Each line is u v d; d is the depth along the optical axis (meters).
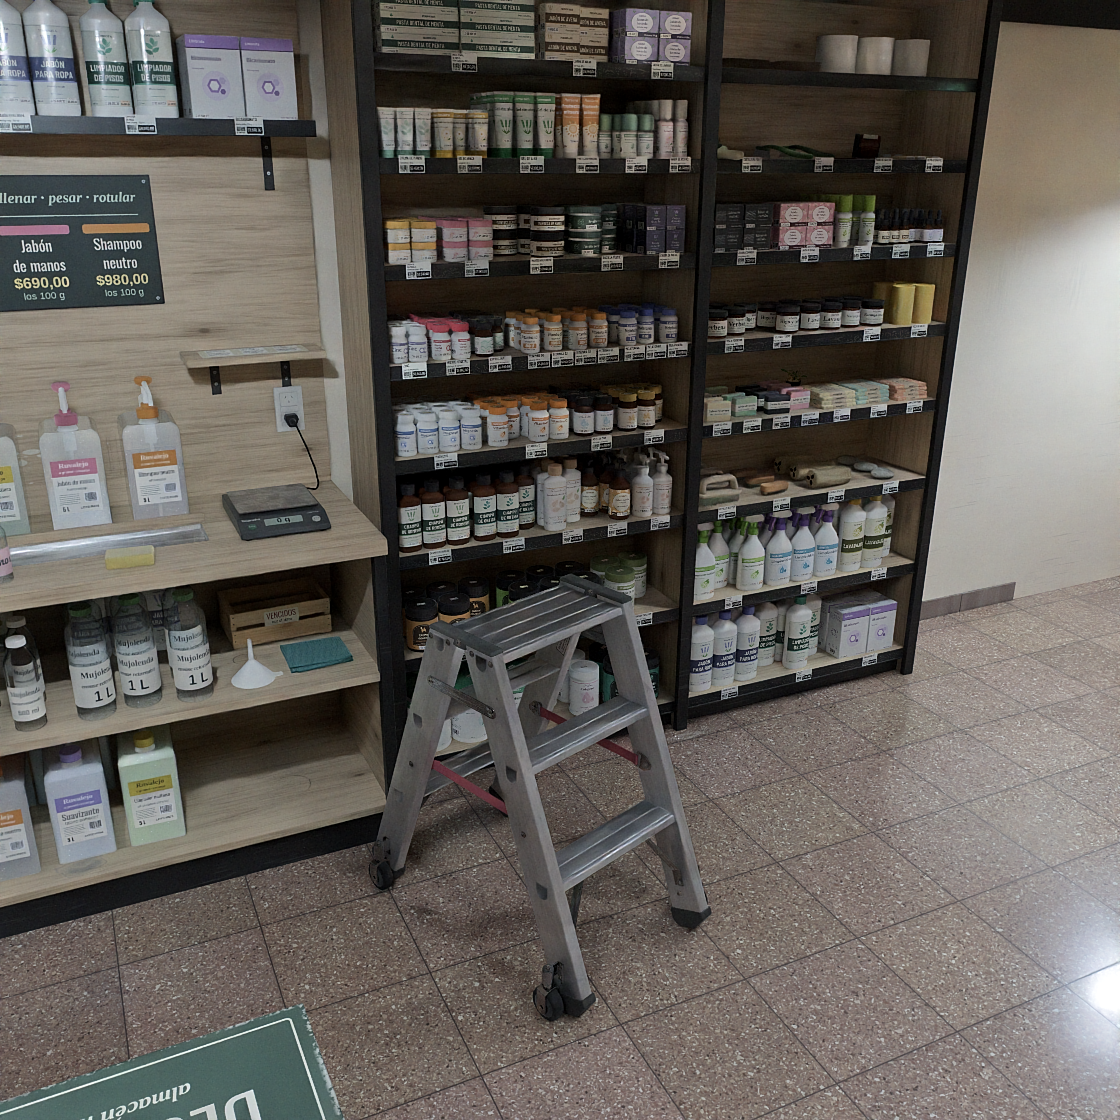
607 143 2.742
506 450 2.821
